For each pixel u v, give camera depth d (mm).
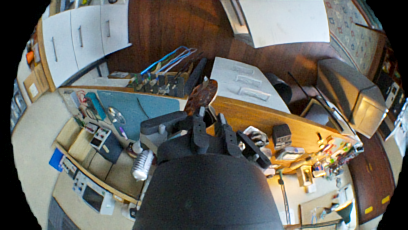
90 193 298
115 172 630
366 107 219
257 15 205
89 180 341
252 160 105
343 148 479
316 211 510
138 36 742
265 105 407
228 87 454
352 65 461
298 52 696
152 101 384
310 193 682
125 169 675
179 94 358
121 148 712
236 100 380
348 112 425
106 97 384
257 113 376
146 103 393
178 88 342
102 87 360
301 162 550
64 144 456
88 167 544
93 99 364
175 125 126
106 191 353
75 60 275
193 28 717
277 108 411
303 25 179
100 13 258
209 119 162
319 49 585
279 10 173
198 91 227
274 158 602
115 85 403
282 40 242
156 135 87
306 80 866
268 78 821
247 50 809
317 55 637
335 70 472
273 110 382
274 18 198
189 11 605
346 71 388
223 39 770
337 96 539
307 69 780
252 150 111
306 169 686
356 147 431
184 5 562
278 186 759
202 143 78
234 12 501
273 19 201
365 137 597
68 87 334
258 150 113
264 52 790
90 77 743
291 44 667
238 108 371
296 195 686
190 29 724
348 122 435
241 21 481
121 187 570
